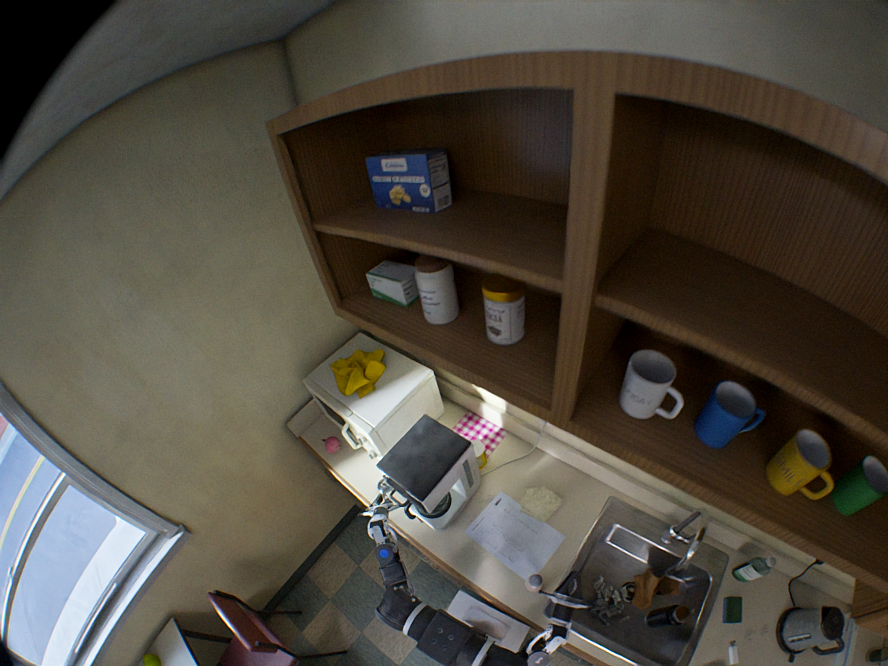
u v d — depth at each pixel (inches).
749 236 17.28
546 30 14.20
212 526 44.40
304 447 59.22
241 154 27.54
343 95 12.96
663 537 42.13
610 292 15.61
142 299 24.97
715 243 19.17
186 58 12.64
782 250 16.33
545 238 19.68
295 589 68.42
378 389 47.85
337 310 33.15
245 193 30.94
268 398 48.23
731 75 5.55
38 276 11.02
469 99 20.80
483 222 21.79
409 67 20.55
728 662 30.09
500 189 26.12
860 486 14.16
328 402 46.81
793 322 14.32
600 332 21.30
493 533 44.64
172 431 34.21
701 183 16.96
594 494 47.67
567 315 16.38
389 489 48.96
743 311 14.77
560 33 14.02
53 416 16.79
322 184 24.94
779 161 12.83
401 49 19.28
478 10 14.48
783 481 17.06
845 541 14.70
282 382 49.64
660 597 42.70
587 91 8.35
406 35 17.98
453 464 37.94
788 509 16.97
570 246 13.52
